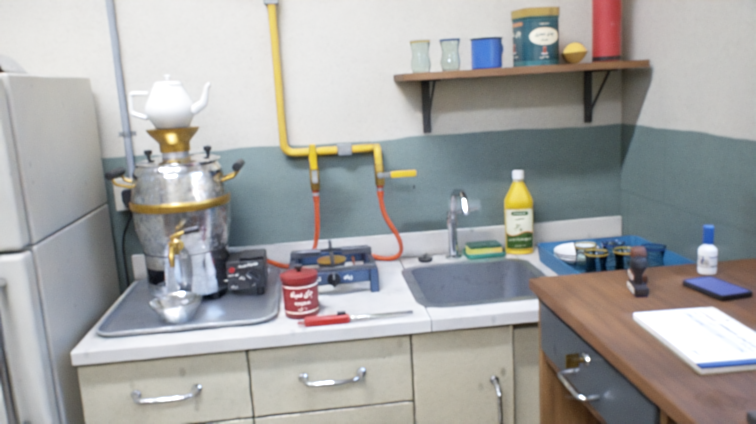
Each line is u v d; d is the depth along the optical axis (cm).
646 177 185.9
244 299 164.7
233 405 145.3
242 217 191.3
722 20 146.9
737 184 146.1
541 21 174.5
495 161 196.4
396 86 189.1
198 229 153.5
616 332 105.8
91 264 166.2
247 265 164.9
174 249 152.2
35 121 139.0
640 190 189.9
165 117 157.8
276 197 191.3
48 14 175.8
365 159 192.1
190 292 158.1
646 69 181.3
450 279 185.8
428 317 145.9
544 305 133.7
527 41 175.2
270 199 191.2
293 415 147.3
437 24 187.2
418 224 197.4
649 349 98.7
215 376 143.6
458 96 191.6
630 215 197.1
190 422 144.9
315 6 182.7
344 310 145.5
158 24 179.2
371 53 186.7
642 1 180.6
